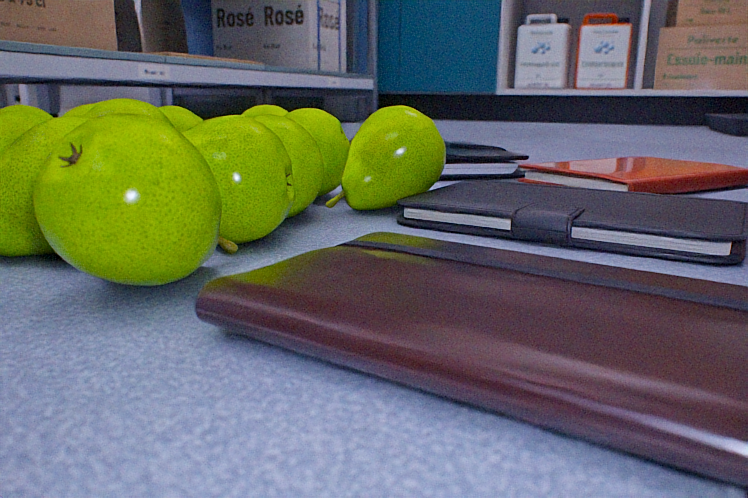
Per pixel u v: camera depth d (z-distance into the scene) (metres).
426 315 0.205
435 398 0.196
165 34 2.219
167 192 0.258
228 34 1.909
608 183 0.584
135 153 0.254
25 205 0.325
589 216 0.396
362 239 0.314
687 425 0.148
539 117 2.306
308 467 0.159
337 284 0.238
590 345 0.182
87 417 0.182
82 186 0.248
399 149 0.473
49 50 0.940
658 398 0.154
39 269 0.333
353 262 0.266
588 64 2.303
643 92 2.139
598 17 2.310
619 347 0.180
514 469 0.159
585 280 0.240
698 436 0.146
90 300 0.284
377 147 0.477
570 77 2.635
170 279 0.287
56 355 0.225
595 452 0.167
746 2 2.109
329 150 0.526
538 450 0.168
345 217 0.483
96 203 0.248
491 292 0.228
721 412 0.147
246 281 0.241
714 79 2.124
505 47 2.332
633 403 0.155
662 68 2.187
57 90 2.125
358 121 2.229
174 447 0.167
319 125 0.527
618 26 2.250
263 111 0.670
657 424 0.151
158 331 0.248
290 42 1.832
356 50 2.252
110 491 0.149
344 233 0.427
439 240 0.311
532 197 0.470
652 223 0.376
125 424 0.178
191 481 0.153
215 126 0.367
